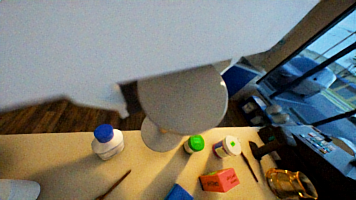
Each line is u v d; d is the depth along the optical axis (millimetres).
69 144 276
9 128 828
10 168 217
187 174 347
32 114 934
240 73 1725
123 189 265
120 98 62
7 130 817
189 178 342
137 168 303
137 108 73
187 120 65
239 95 2473
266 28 61
